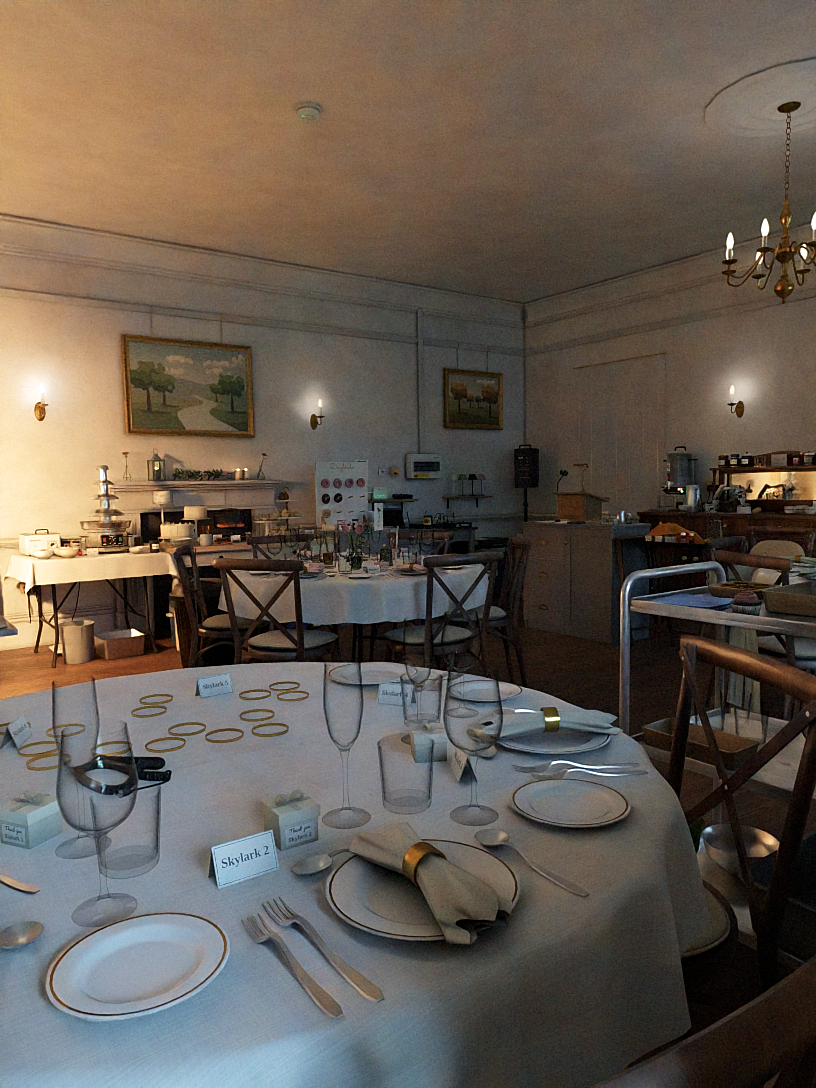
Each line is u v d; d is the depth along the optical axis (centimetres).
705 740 190.8
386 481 789.3
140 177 493.9
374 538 671.8
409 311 791.4
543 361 867.5
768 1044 45.8
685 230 618.1
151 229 593.2
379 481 784.2
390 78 378.9
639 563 580.9
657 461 754.8
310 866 90.4
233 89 386.7
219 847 87.5
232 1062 60.7
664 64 370.5
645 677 473.6
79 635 536.2
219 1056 61.0
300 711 153.7
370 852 87.5
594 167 490.7
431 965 71.9
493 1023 69.7
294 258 675.3
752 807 283.8
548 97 400.3
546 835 97.9
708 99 405.4
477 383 848.9
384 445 784.9
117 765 122.2
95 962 72.3
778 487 652.4
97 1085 59.0
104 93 388.4
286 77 376.2
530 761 123.7
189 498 657.6
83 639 538.3
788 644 313.5
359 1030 64.0
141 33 337.8
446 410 823.4
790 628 157.0
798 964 160.6
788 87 390.4
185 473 652.8
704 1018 173.2
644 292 749.6
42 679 495.3
